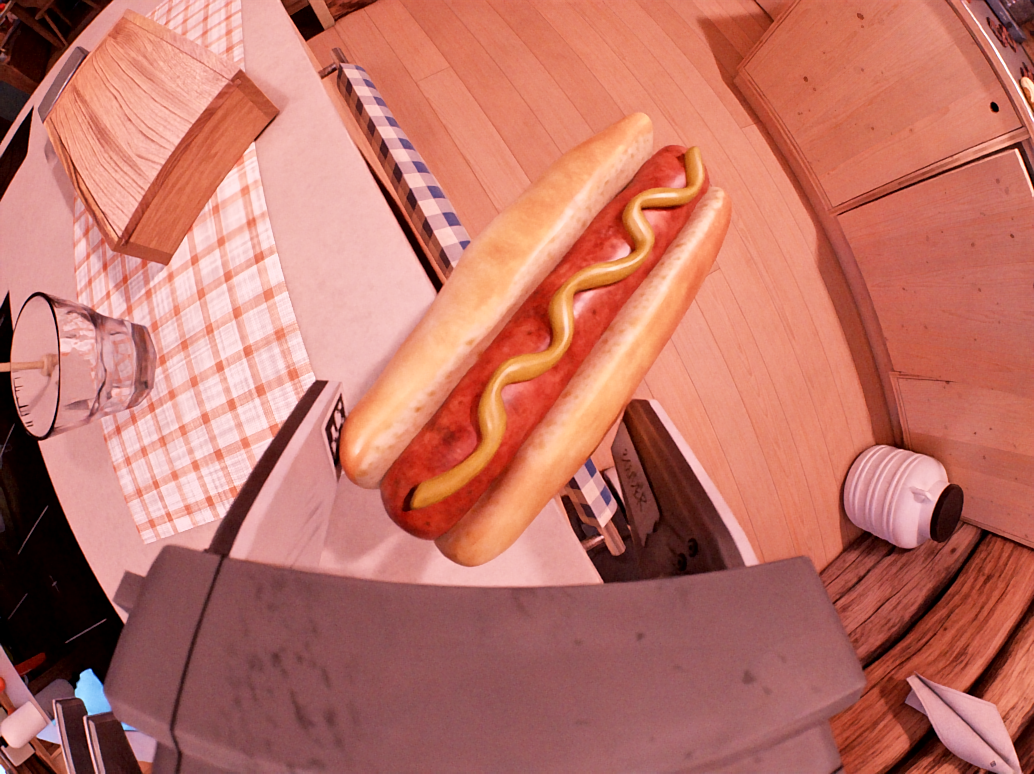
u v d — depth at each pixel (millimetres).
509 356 93
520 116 1070
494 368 92
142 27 130
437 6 1025
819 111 797
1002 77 216
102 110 135
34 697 227
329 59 1030
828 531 1195
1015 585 474
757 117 1083
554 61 1057
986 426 667
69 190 186
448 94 1058
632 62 1061
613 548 320
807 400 1155
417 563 215
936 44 325
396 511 84
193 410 203
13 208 180
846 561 1142
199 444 205
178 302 198
